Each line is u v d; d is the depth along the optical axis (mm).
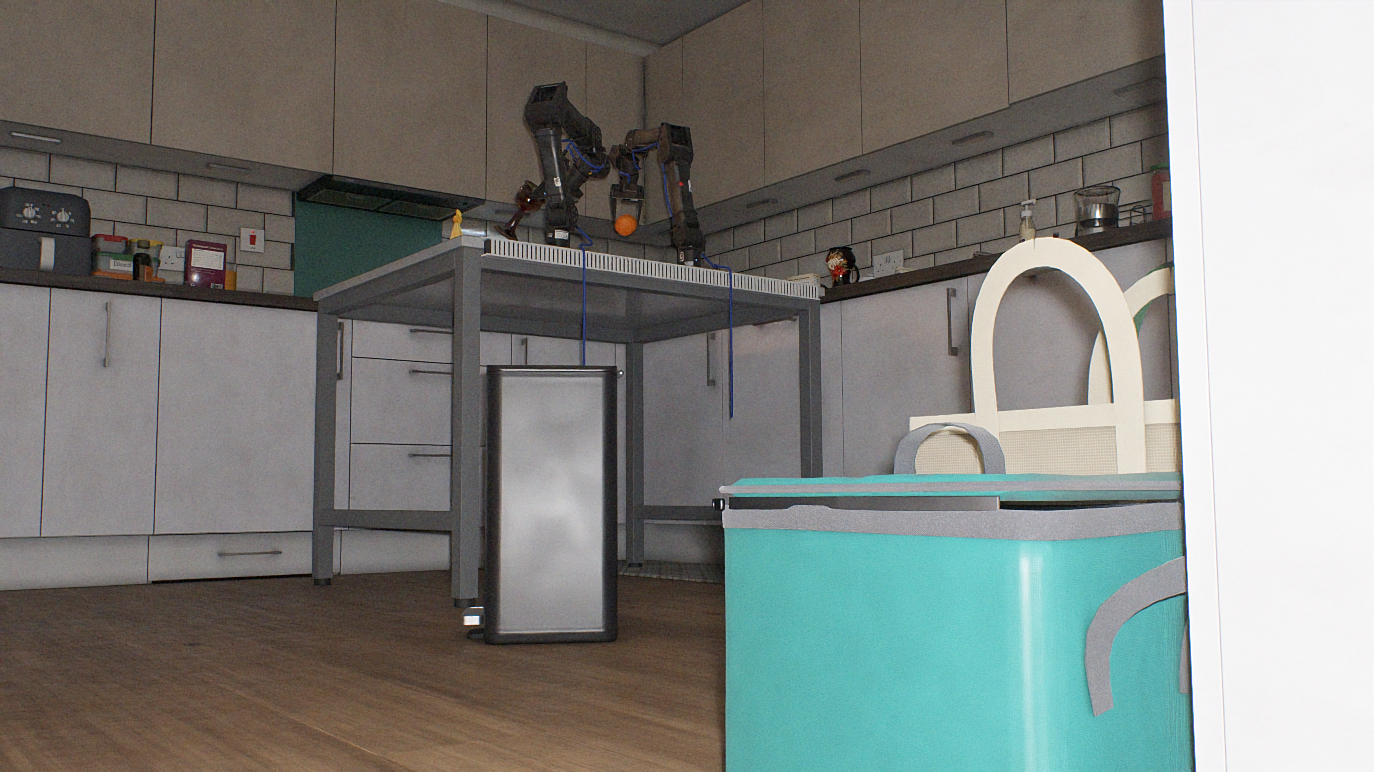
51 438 3340
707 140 4615
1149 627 764
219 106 3902
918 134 3729
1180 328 682
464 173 4439
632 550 4125
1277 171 641
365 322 3936
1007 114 3583
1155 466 913
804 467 3453
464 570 2717
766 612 889
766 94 4340
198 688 1578
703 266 5226
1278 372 635
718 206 4700
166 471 3521
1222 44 670
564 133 4727
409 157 4306
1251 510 644
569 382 2074
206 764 1126
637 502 4146
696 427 4238
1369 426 597
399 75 4306
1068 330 3004
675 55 4817
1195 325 675
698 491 4210
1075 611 717
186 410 3568
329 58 4147
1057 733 702
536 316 3861
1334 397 611
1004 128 3721
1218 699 653
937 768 748
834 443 3666
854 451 3595
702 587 3263
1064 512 714
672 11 5168
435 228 4770
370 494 3903
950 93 3631
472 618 2084
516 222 3339
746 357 4030
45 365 3344
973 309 3253
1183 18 690
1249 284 650
